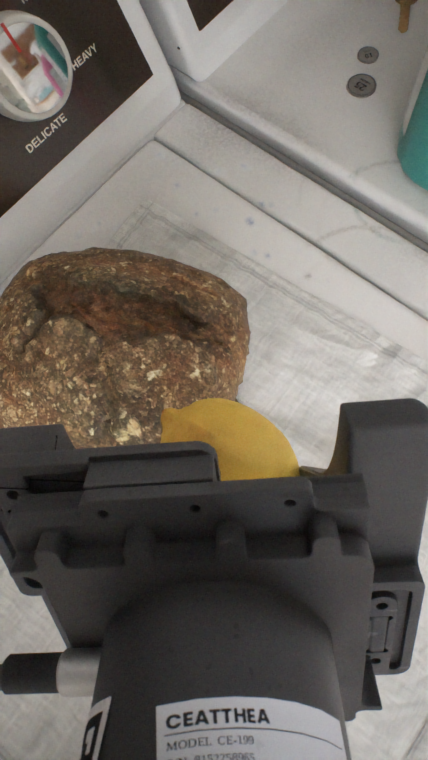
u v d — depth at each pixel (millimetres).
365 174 414
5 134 370
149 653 110
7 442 134
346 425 128
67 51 355
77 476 129
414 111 365
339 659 137
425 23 457
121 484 118
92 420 284
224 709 98
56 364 285
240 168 426
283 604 119
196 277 320
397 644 167
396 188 407
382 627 158
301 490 110
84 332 281
